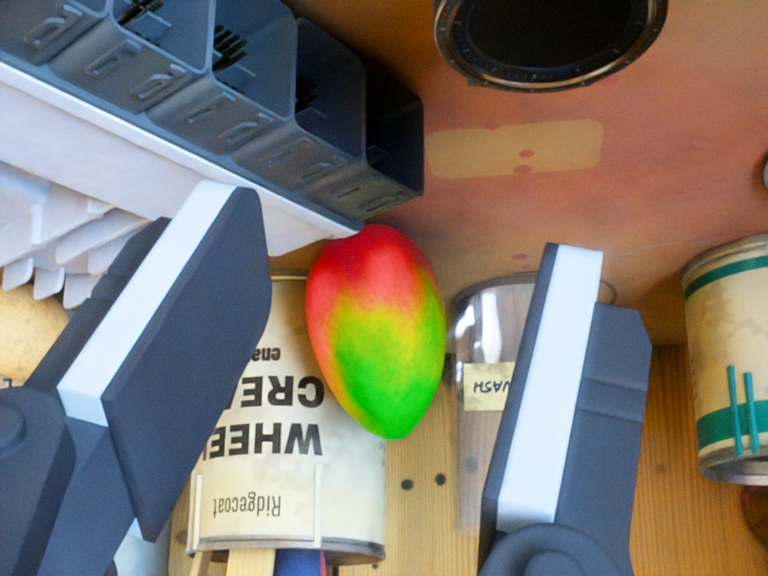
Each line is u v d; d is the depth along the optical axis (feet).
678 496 1.961
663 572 1.923
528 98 1.099
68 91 0.820
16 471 0.285
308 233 1.109
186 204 0.381
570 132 1.170
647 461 1.992
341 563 1.769
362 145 0.959
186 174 0.975
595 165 1.248
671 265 1.566
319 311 1.323
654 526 1.952
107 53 0.775
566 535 0.262
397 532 2.044
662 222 1.410
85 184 0.999
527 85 0.681
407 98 1.052
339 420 1.556
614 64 0.655
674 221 1.406
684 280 1.585
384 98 1.053
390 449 2.100
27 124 0.885
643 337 0.337
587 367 0.328
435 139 1.190
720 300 1.469
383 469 1.644
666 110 1.119
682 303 1.735
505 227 1.434
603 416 0.313
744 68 1.037
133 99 0.843
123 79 0.813
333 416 1.552
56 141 0.914
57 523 0.301
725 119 1.137
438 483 2.049
